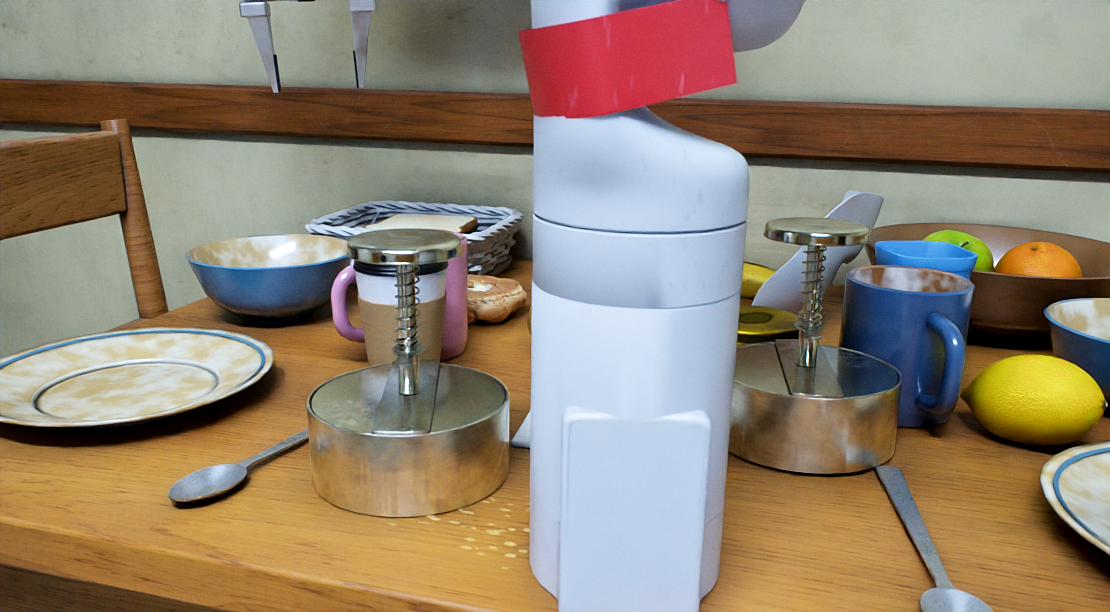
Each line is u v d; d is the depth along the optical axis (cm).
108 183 96.0
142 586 45.2
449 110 104.1
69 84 117.8
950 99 90.6
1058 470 49.6
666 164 33.8
